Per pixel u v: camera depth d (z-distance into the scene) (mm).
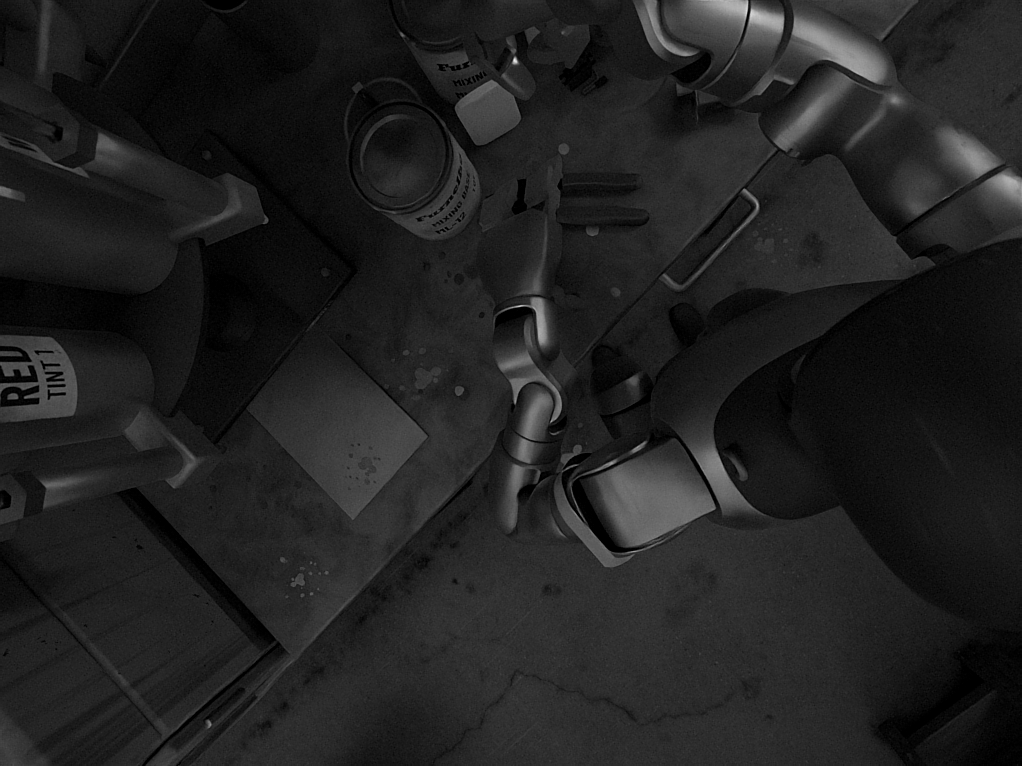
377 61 649
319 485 693
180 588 731
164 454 406
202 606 733
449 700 1622
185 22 669
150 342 431
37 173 324
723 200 586
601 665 1531
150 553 739
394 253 658
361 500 679
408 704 1647
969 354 174
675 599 1483
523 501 538
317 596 702
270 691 1733
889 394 185
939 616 1367
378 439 670
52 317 446
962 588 190
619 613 1513
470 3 382
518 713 1584
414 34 512
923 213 358
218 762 1782
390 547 680
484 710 1603
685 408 384
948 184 345
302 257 665
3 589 587
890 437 185
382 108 526
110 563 689
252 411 701
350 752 1692
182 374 427
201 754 1025
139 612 666
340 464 682
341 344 677
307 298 667
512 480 531
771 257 1391
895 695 1395
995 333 173
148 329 430
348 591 694
